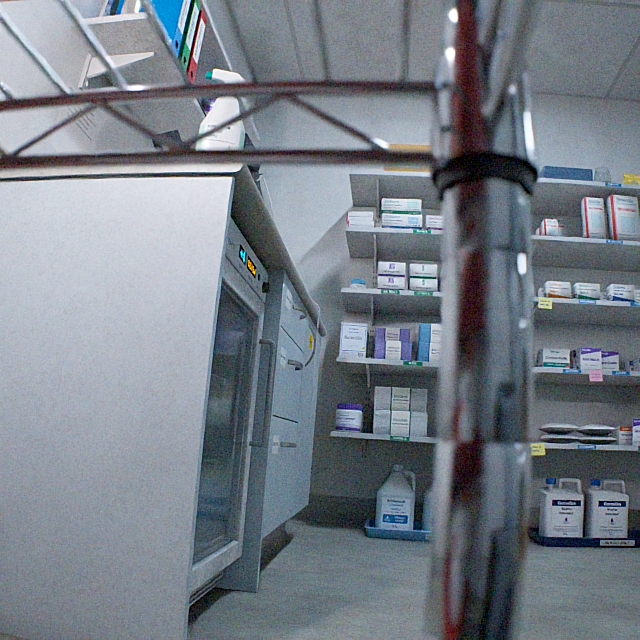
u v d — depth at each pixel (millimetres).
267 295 1516
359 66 3090
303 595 1348
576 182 2562
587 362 2484
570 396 2713
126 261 973
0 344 966
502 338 138
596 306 2443
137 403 908
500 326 138
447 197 156
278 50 3003
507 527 128
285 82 184
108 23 1321
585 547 2212
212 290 939
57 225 1010
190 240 967
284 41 2923
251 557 1355
